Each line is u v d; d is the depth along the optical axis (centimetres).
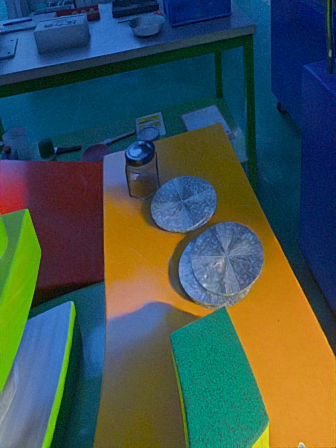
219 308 38.7
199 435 30.0
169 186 58.9
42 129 232.9
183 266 46.2
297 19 187.8
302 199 132.0
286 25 201.7
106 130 191.4
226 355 34.3
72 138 186.3
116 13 161.1
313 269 130.0
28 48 135.3
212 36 141.0
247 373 33.0
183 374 33.0
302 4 180.4
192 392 31.9
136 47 131.6
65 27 130.6
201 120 194.6
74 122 239.1
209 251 47.8
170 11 146.7
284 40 207.0
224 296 42.4
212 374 33.0
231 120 193.8
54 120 241.8
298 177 186.7
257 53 319.0
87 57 126.0
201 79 282.3
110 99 262.9
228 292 42.6
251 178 169.8
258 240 48.9
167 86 275.4
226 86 270.9
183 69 298.7
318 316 124.5
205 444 29.7
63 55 128.3
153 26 146.3
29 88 123.0
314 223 124.6
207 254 47.4
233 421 30.5
